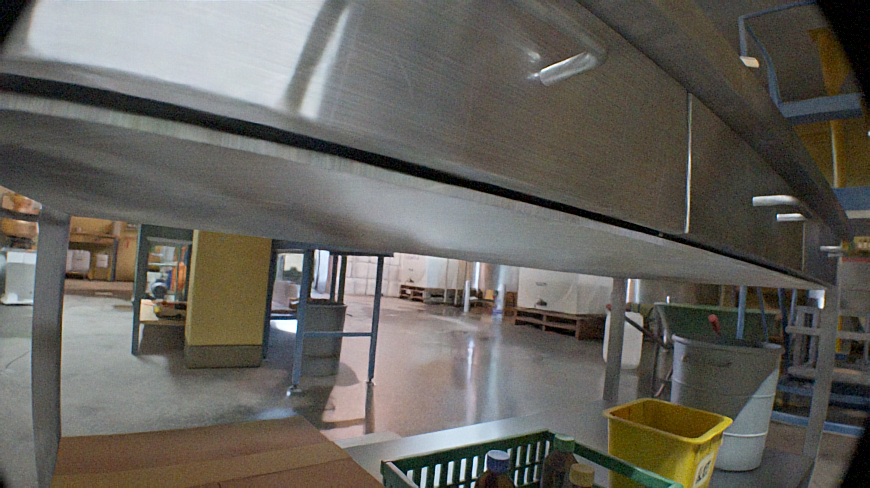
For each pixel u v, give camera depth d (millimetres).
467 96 192
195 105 138
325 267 9107
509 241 432
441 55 183
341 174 185
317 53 151
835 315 918
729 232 388
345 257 2996
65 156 181
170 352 2437
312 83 150
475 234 392
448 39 185
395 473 551
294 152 169
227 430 469
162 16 120
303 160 171
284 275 11647
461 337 4208
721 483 809
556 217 264
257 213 371
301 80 148
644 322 5686
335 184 209
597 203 253
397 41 170
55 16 102
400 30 170
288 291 3696
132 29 116
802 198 601
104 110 130
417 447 943
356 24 159
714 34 296
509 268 6676
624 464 625
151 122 139
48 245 571
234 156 167
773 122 394
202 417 1507
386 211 290
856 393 2052
